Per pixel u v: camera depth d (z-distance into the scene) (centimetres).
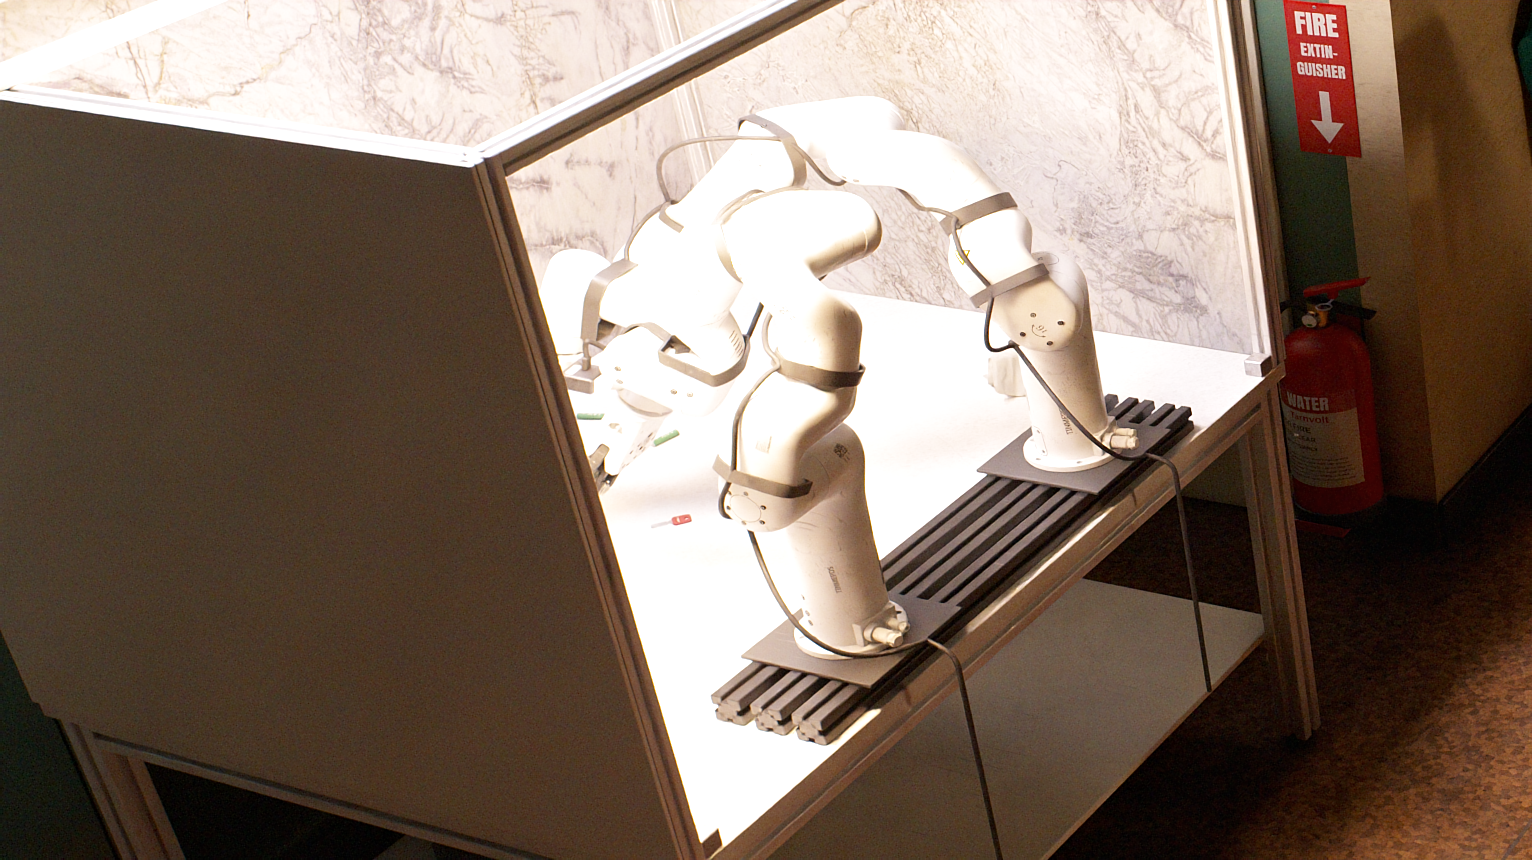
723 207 294.9
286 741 301.3
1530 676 426.6
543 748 280.3
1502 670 428.6
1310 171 433.5
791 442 287.2
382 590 277.8
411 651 281.3
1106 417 349.4
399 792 296.8
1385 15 412.0
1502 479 480.5
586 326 332.1
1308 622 445.0
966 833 363.3
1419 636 439.1
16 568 306.7
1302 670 405.9
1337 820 396.1
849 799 372.0
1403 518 462.6
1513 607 445.1
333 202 248.3
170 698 307.2
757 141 323.9
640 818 279.4
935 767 377.5
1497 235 463.0
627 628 267.4
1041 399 343.4
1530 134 468.4
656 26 395.1
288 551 281.4
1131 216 379.1
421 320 251.9
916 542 334.8
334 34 343.8
